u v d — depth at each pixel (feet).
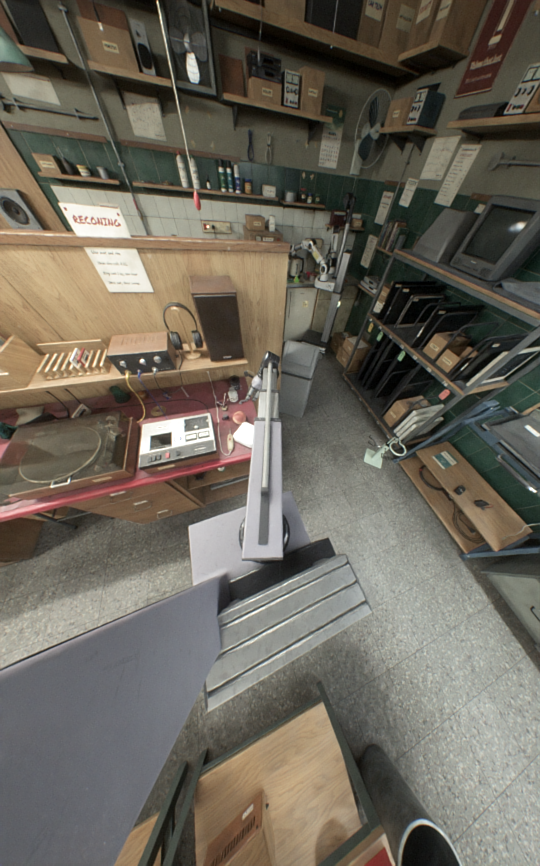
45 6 3.996
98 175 5.700
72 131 5.067
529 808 3.143
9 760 0.237
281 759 2.932
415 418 6.303
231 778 2.806
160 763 0.454
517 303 3.529
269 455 1.711
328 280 7.396
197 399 4.005
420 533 5.479
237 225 7.420
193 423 3.277
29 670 0.276
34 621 3.851
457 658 4.079
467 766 3.322
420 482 6.275
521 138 4.108
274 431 1.881
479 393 5.790
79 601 4.072
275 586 1.256
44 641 3.712
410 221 6.532
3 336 2.503
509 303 3.604
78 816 0.286
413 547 5.252
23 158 5.168
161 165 5.888
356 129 6.083
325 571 1.276
